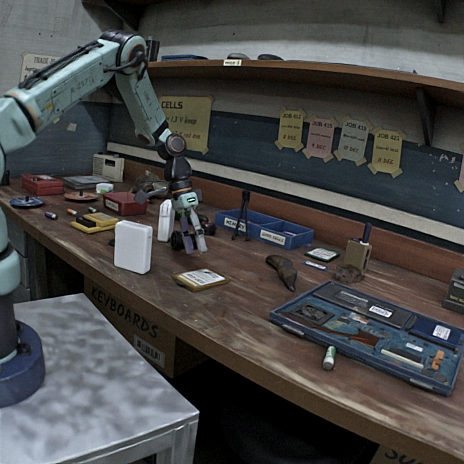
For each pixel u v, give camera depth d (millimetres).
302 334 604
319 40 1101
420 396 465
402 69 953
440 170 935
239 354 548
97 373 514
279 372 512
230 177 1376
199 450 1204
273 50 1212
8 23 1273
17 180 1488
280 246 1065
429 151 948
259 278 836
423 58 905
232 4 1283
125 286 711
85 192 1354
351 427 440
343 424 448
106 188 1423
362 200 1080
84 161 1798
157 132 726
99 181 1511
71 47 1542
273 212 1281
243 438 664
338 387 486
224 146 1404
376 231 1062
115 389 489
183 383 1069
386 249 1049
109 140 1860
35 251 1057
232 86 1343
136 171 1710
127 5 1535
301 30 1133
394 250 1033
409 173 996
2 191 1277
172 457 471
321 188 1184
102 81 508
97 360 544
